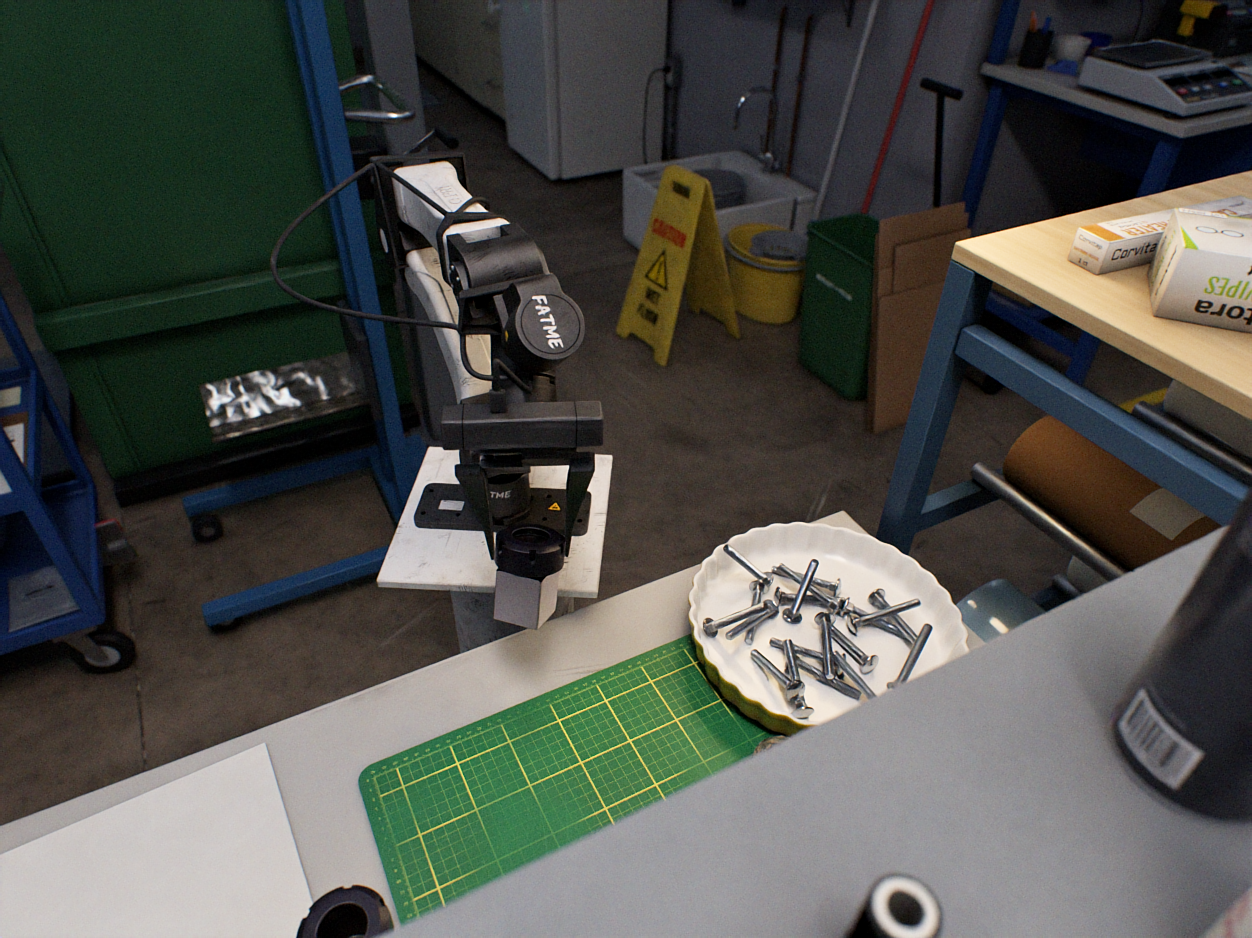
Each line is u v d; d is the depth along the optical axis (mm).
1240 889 336
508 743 787
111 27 1819
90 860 697
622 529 2341
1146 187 2413
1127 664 422
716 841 348
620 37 4030
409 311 2391
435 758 774
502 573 757
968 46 2682
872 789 367
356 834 721
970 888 334
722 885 334
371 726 803
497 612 771
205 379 2348
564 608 1049
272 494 2432
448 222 764
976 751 382
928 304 2607
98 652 1883
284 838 714
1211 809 352
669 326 2938
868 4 2992
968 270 814
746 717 814
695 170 3698
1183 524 871
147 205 2041
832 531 963
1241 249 665
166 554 2238
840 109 3261
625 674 851
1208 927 324
